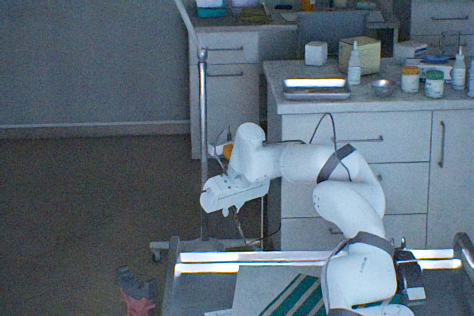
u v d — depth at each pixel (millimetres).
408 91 4177
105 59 6268
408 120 4115
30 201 5396
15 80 6267
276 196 4385
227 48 5735
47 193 5502
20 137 6366
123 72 6299
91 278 4539
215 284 2719
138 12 6198
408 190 4202
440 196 4220
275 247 4492
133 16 6203
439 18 5764
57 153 6109
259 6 6037
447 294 2657
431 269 2796
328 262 2085
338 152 2297
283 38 6241
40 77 6272
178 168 5852
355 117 4096
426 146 4152
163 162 5948
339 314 2026
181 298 2646
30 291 4425
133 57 6276
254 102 5836
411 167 4174
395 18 5841
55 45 6222
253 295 2655
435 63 4329
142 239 4930
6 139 6355
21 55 6225
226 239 4632
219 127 5865
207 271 2793
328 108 4051
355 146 4131
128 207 5309
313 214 4204
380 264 2090
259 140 2552
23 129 6355
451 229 4266
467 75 4425
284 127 4088
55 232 5015
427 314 2557
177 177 5716
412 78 4160
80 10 6171
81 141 6315
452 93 4165
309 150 2306
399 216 4233
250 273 2778
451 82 4296
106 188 5565
